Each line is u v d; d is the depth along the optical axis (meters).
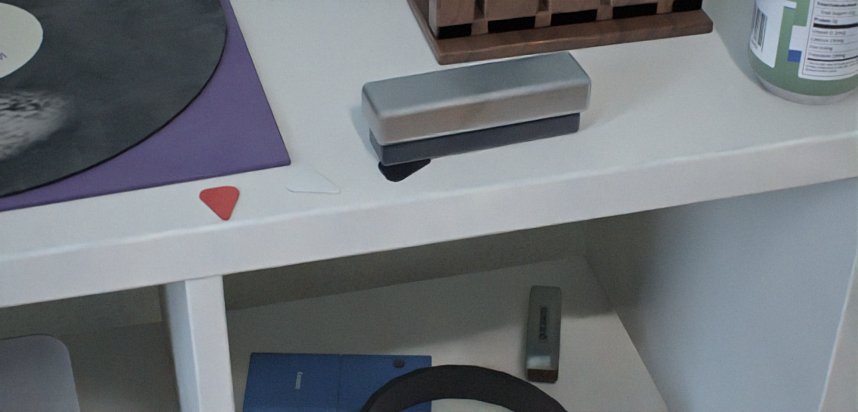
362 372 1.131
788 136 0.749
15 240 0.670
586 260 1.270
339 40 0.818
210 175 0.710
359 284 1.315
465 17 0.798
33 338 0.935
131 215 0.687
